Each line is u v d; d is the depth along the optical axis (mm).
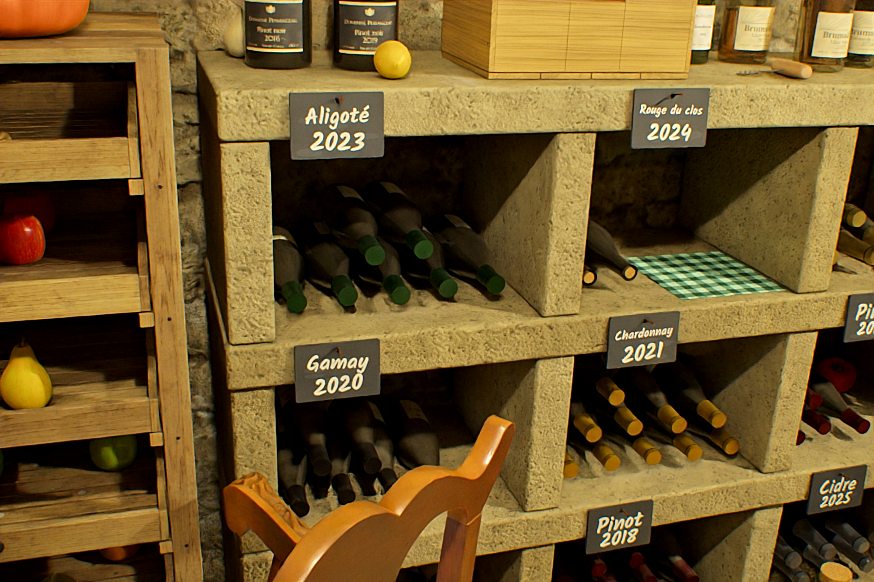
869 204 2143
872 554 2181
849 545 2114
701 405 1806
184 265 1742
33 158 1125
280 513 1254
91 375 1432
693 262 1803
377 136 1307
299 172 1762
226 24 1621
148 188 1176
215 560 2006
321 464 1563
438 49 1754
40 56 1085
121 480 1488
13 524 1367
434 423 1938
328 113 1278
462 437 1889
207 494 1940
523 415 1617
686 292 1647
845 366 2118
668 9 1442
